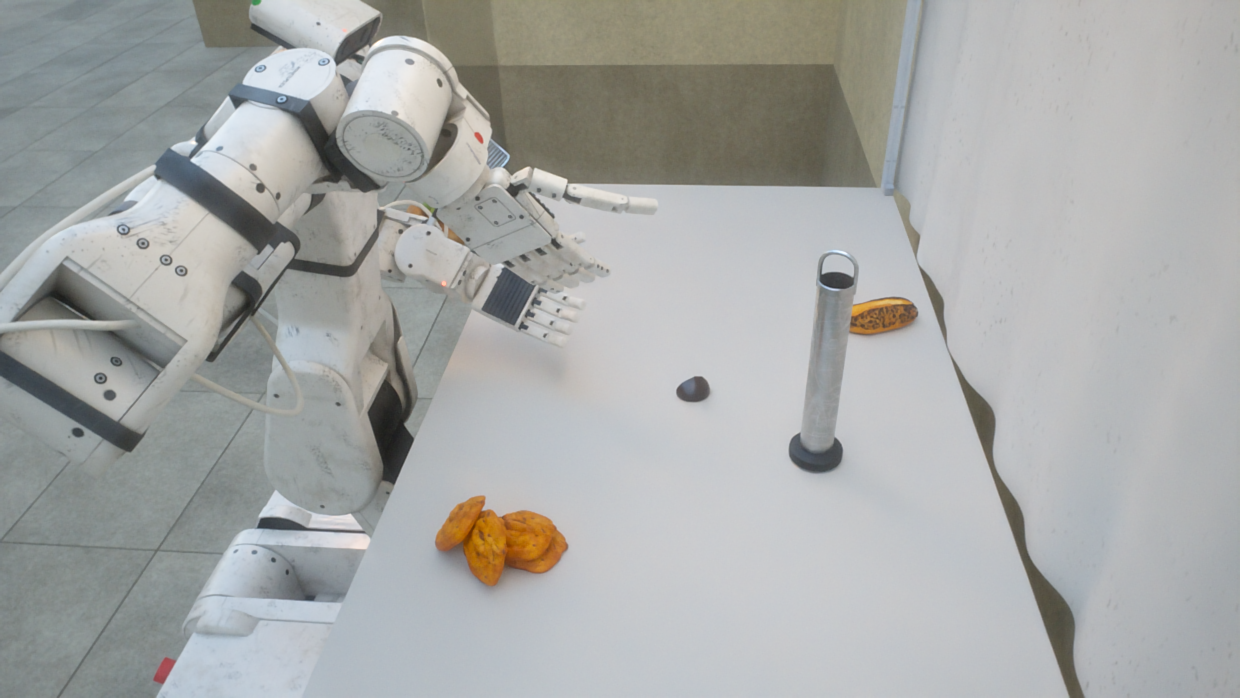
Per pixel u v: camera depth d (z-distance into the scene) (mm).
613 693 869
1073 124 937
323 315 1114
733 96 3193
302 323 1122
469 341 1386
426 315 2863
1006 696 851
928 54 1590
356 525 1578
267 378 2605
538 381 1294
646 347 1357
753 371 1298
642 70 3169
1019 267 1099
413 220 1321
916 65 1642
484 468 1143
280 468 1202
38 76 5178
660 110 3247
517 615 950
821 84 3141
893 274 1513
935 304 1662
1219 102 655
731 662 894
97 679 1771
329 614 1420
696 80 3172
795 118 3219
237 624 1387
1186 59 687
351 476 1198
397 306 2914
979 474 1105
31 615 1909
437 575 999
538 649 914
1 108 4721
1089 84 887
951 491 1082
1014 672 873
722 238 1640
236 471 2273
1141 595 748
